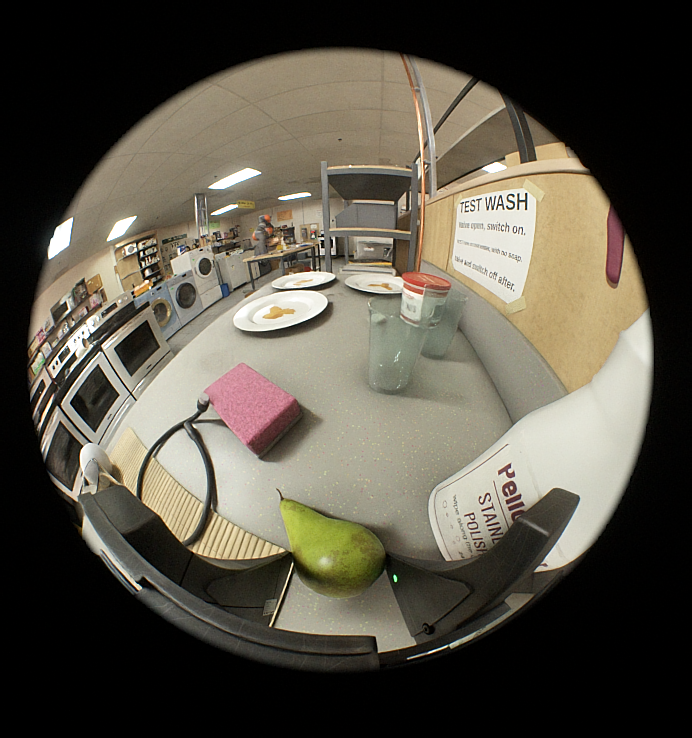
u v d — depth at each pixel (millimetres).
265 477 140
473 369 247
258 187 3136
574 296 69
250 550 80
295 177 2957
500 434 154
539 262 114
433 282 300
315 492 132
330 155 1914
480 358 263
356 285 524
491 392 206
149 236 2431
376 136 1190
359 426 186
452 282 373
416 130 844
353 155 1922
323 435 179
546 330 123
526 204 91
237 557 71
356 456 160
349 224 795
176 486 108
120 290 2135
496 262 212
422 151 333
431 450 157
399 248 1270
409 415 193
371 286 552
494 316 219
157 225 2453
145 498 79
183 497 102
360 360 272
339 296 492
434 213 461
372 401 212
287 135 1071
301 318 350
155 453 132
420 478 136
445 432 171
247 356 288
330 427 186
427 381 233
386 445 167
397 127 872
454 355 276
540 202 63
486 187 160
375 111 598
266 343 317
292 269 3283
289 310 414
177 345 2111
